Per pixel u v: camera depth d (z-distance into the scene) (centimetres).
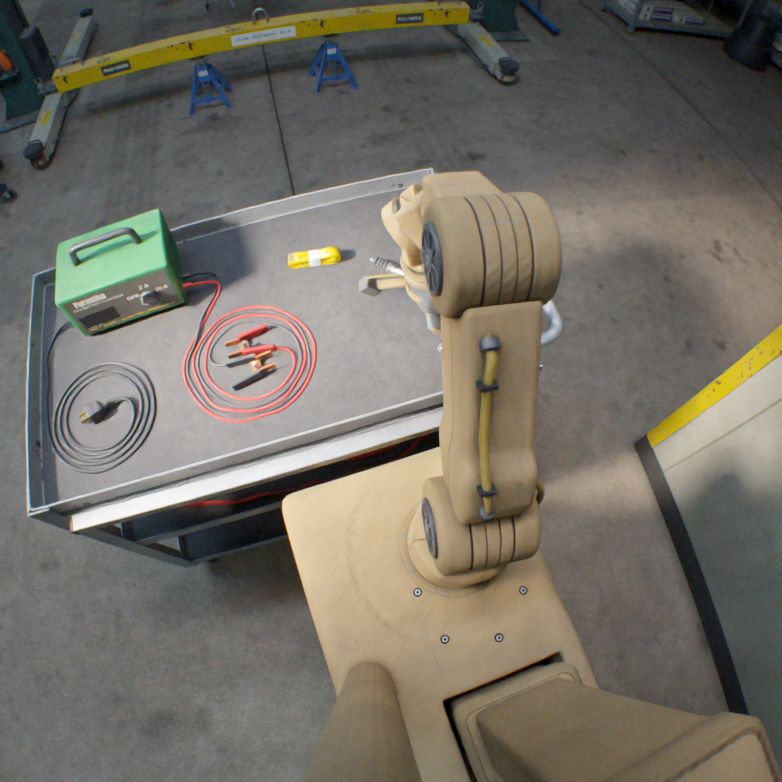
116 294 77.3
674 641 135.5
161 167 227.1
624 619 139.4
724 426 119.3
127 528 101.0
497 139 238.6
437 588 52.3
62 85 208.7
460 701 48.9
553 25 295.5
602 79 275.4
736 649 121.3
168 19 311.0
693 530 138.8
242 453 71.9
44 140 223.5
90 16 299.7
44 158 223.5
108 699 125.4
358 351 83.6
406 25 234.6
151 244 78.3
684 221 217.7
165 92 259.9
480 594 52.3
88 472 72.6
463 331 28.7
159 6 324.9
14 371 174.7
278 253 92.9
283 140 235.5
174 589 142.0
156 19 312.4
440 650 49.6
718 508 126.0
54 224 210.8
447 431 36.5
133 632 135.2
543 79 270.0
